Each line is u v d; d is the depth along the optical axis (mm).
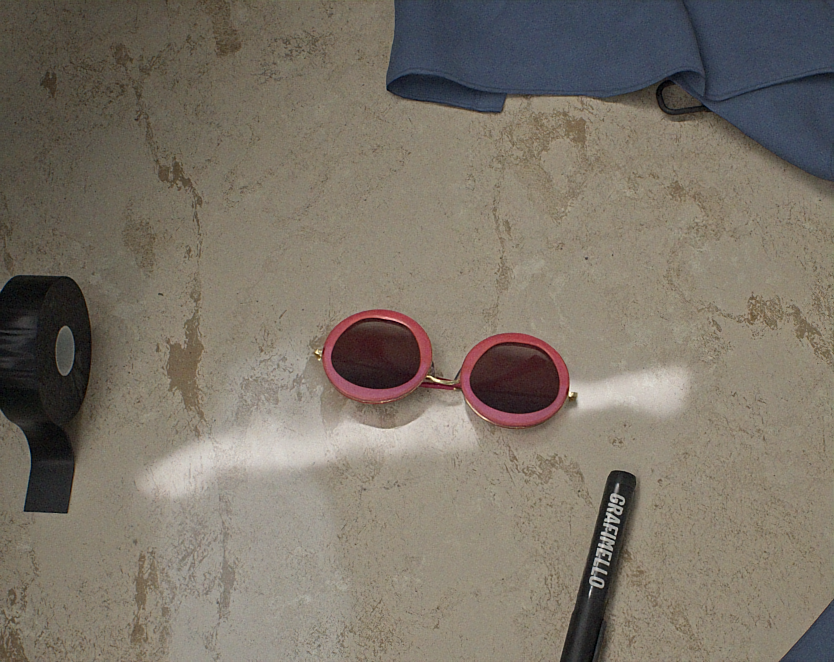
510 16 881
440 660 761
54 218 847
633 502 788
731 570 776
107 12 893
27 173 857
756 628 765
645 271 833
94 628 768
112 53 883
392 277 833
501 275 833
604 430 802
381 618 769
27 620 770
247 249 839
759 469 794
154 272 835
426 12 865
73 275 835
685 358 815
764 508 787
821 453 796
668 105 868
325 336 821
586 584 758
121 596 774
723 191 849
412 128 864
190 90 874
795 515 785
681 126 863
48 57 883
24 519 788
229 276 834
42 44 886
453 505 789
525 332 821
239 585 775
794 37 862
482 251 838
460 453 798
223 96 873
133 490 793
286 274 834
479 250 838
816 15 865
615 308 825
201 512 789
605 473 794
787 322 822
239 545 782
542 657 761
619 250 837
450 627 767
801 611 768
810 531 782
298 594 773
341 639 765
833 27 862
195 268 836
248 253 839
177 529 786
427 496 790
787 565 776
